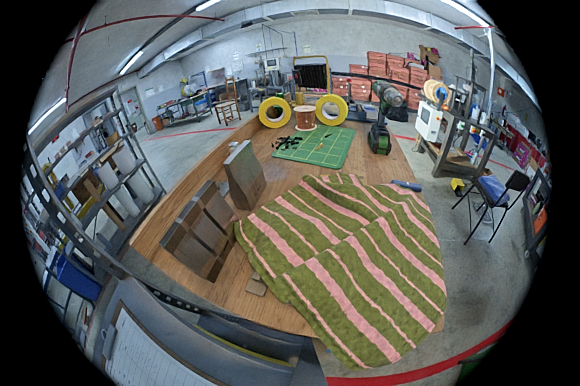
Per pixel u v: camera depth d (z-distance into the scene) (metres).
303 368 0.115
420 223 0.258
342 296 0.187
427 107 1.320
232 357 0.116
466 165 1.236
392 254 0.230
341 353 0.130
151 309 0.152
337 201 0.320
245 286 0.233
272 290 0.210
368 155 0.478
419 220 0.264
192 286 0.230
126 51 1.448
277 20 3.111
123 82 2.855
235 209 0.368
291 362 0.289
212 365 0.102
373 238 0.247
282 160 0.500
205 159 0.431
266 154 0.538
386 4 1.192
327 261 0.217
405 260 0.220
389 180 0.383
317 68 0.777
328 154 0.494
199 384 0.070
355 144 0.535
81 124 1.832
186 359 0.101
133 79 3.192
